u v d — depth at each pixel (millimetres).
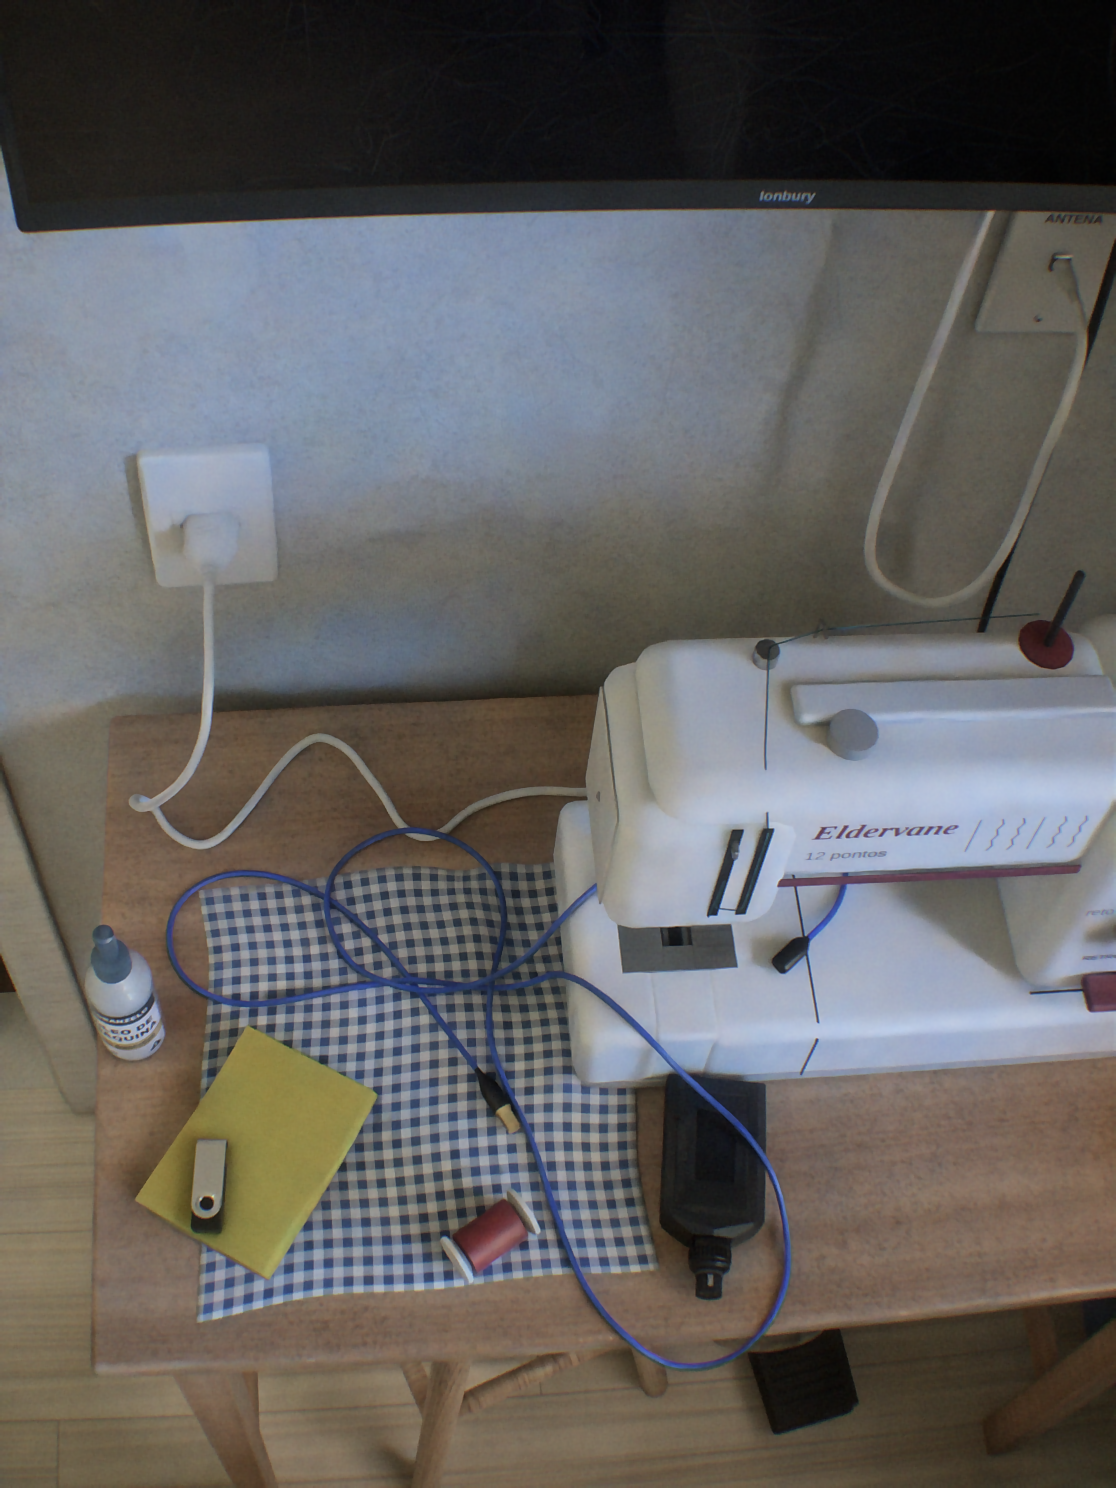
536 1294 1004
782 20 704
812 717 877
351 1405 1672
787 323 982
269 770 1191
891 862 915
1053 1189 1048
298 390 996
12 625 1152
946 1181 1049
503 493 1086
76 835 1380
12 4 665
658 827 869
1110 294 978
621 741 895
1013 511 1138
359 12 686
